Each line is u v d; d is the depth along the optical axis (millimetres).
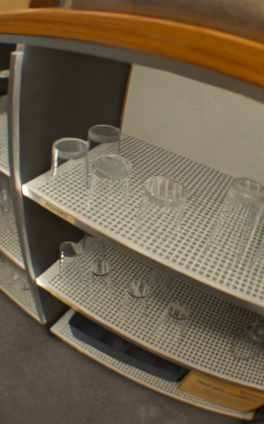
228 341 677
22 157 539
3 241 781
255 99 299
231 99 700
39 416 580
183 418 738
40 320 838
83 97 650
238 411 707
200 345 655
